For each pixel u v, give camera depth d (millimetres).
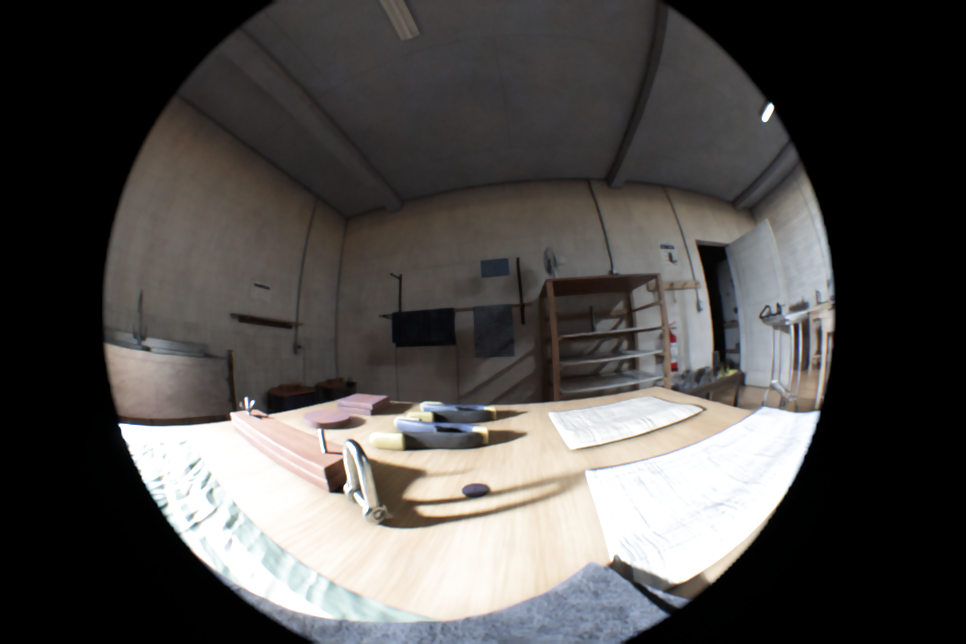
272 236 1658
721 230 1691
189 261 752
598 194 2182
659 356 1806
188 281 760
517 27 593
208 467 75
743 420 100
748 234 1171
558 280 1552
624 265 2025
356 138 1549
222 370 768
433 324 2009
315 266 2316
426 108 1361
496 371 2164
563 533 93
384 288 2559
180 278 675
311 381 2108
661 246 1937
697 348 1680
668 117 973
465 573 67
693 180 1652
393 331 2091
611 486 125
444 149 1880
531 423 341
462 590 53
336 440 257
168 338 544
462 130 1645
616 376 1717
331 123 1262
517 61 903
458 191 2550
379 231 2708
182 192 510
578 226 2188
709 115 619
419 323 2044
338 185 2158
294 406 1357
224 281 1140
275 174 1535
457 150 1906
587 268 2112
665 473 110
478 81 1115
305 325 2131
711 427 141
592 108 1228
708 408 190
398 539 95
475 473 198
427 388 2282
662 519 62
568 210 2235
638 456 163
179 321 670
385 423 358
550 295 1550
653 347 1839
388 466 206
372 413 402
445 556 82
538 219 2292
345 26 407
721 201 1696
